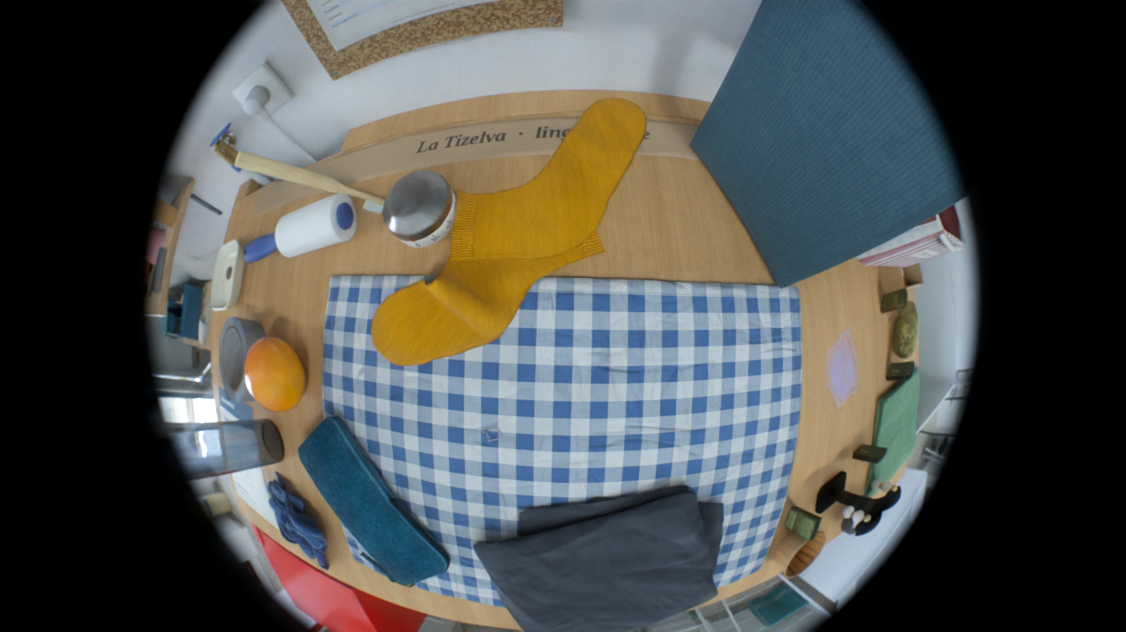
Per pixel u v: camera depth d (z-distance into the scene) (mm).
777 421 235
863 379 244
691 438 237
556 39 240
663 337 255
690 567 185
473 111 309
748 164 229
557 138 298
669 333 255
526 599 183
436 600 195
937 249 117
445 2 165
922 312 467
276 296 266
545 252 269
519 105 310
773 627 473
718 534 200
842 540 487
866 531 102
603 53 260
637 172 291
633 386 248
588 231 274
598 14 206
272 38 106
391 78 253
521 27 214
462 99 315
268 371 181
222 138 178
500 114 308
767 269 272
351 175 295
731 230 280
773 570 195
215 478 834
